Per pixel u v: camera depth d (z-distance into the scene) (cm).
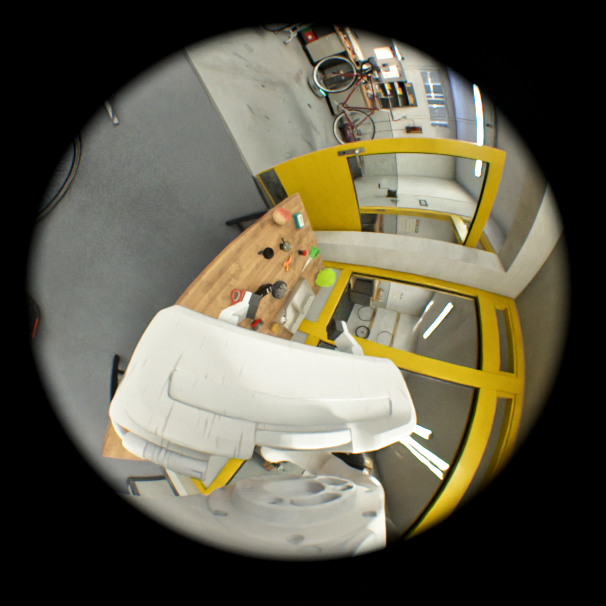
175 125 48.0
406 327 417.1
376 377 9.8
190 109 47.3
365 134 217.7
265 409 5.9
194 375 5.7
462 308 151.4
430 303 336.3
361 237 116.0
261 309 69.7
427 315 340.5
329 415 6.7
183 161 68.8
